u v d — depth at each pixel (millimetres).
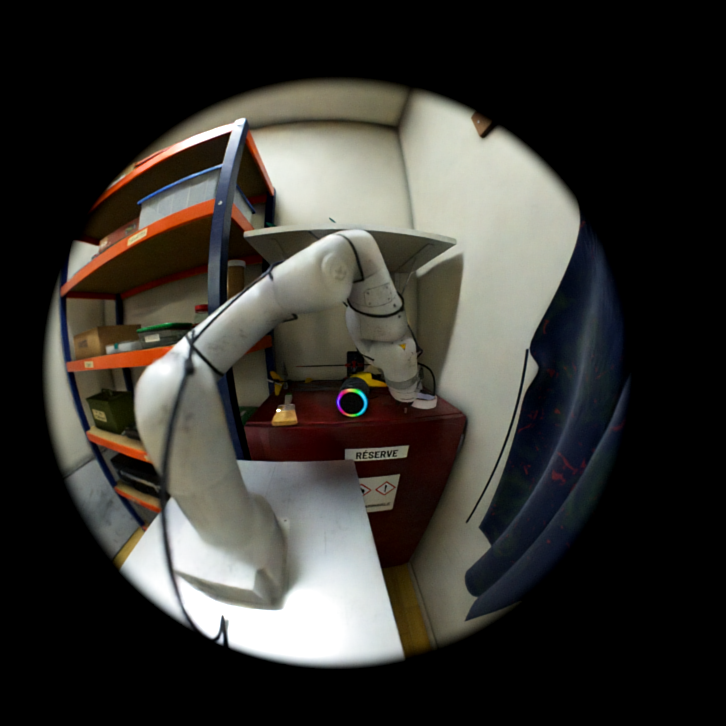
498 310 325
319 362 799
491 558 161
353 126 498
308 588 138
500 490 276
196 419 110
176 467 100
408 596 493
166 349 359
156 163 209
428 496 499
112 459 522
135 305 674
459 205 358
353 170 587
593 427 82
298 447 429
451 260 468
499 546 160
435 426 432
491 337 358
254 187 523
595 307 88
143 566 95
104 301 635
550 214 132
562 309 160
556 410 189
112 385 755
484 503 329
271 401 568
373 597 125
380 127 499
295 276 175
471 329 430
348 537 216
